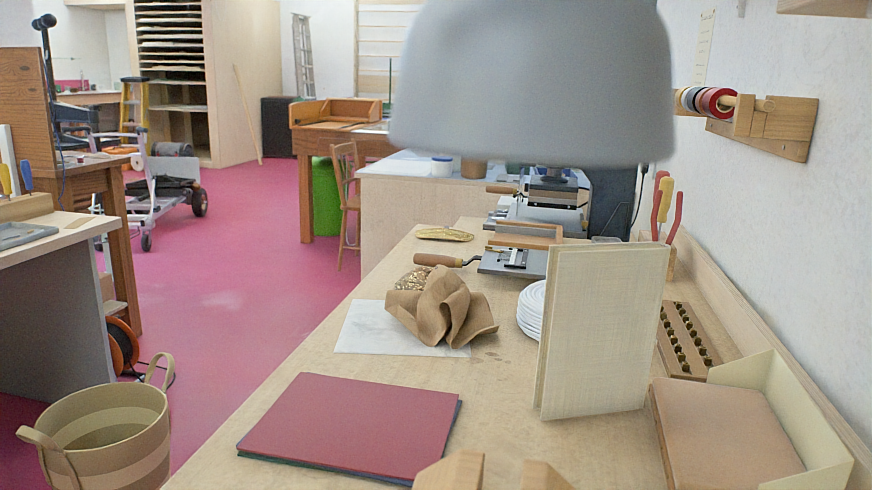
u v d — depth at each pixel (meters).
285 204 5.446
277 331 2.799
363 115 4.488
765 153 0.914
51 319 1.981
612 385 0.663
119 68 9.202
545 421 0.655
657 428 0.634
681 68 1.608
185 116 8.268
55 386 2.075
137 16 6.960
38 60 1.955
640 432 0.639
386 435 0.604
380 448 0.583
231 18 7.118
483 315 0.890
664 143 0.209
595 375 0.653
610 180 1.679
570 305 0.616
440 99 0.203
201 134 8.739
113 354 2.162
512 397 0.703
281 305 3.111
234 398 2.210
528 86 0.189
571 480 0.558
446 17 0.202
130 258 2.571
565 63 0.187
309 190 4.128
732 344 0.866
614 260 0.611
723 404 0.649
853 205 0.627
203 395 2.220
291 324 2.883
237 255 3.912
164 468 1.565
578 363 0.642
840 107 0.675
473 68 0.194
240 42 7.386
